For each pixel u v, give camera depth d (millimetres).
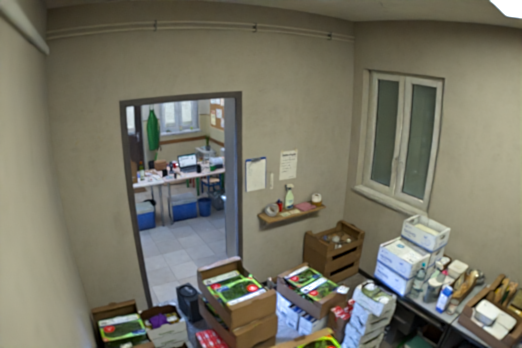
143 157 7149
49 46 2000
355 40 3382
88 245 2622
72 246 2547
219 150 7060
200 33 2577
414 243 2571
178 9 2415
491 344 1649
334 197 3935
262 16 2794
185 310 3249
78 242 2567
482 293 1993
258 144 3186
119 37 2263
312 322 2895
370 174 3727
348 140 3780
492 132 2212
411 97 3024
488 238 2365
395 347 2706
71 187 2419
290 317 3086
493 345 1630
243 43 2794
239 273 2858
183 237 4889
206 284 2698
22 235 766
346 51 3391
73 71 2166
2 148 669
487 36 2016
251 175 3233
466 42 2224
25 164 995
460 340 2448
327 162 3707
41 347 607
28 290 675
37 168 1297
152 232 5008
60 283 1302
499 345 1578
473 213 2498
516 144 2015
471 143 2426
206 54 2664
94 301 2782
